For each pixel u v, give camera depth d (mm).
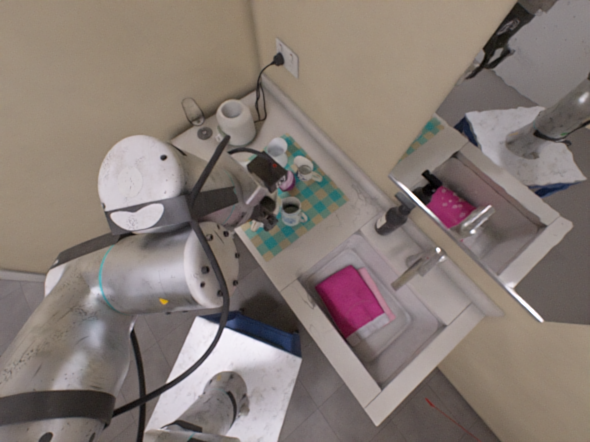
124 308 256
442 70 417
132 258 245
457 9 351
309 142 928
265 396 788
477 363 973
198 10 688
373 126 641
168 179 214
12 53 532
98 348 222
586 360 535
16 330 1526
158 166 215
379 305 855
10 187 736
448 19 367
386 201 783
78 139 752
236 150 388
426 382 1395
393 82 511
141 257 242
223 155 360
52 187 817
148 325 1522
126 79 708
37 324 217
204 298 235
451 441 1304
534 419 871
